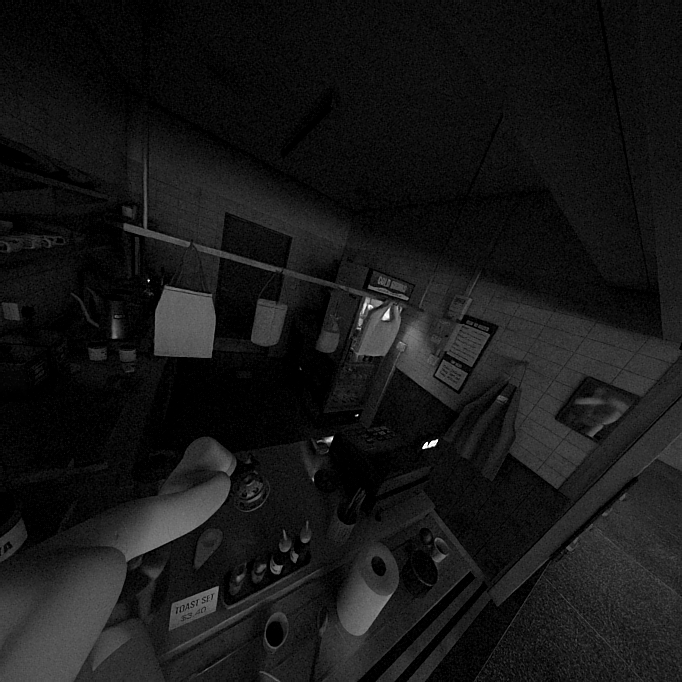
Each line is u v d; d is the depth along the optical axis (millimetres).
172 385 2283
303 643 603
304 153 2108
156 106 2120
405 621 706
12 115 958
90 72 1469
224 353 3536
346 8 837
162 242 2567
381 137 1506
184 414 2198
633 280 1024
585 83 335
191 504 393
